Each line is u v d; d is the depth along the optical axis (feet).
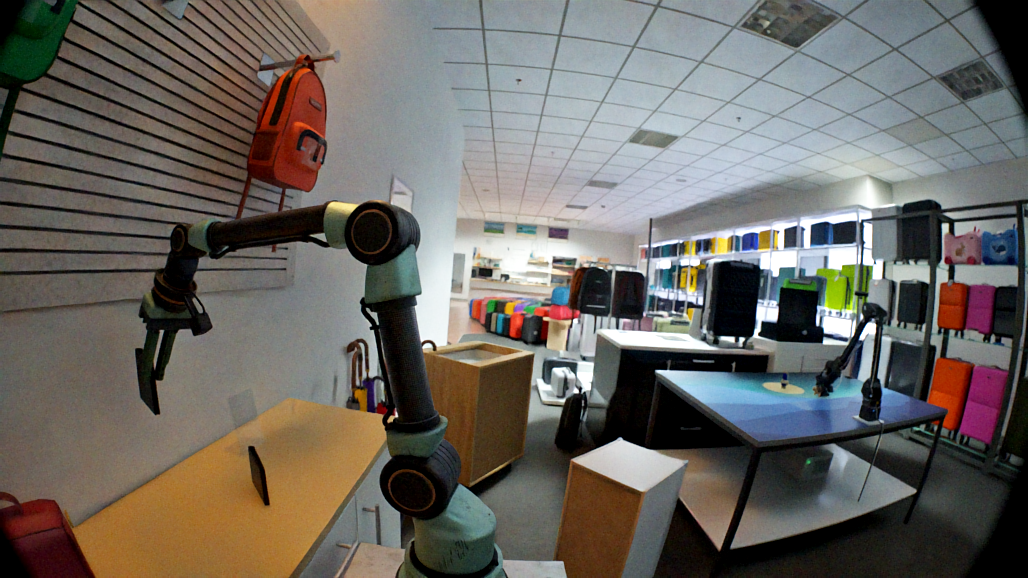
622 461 4.611
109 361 1.681
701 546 5.394
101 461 1.486
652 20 7.685
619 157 19.278
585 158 20.268
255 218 1.351
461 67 11.394
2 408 0.778
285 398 4.176
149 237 1.977
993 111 4.203
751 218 24.146
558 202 34.277
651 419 8.023
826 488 5.434
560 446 9.652
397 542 4.049
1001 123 4.290
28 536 0.461
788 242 17.342
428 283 12.882
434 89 10.453
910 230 9.246
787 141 12.671
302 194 4.274
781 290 8.591
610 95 12.343
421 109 9.359
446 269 16.592
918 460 6.520
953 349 8.910
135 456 1.818
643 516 3.900
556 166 22.557
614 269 12.050
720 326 9.227
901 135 8.563
